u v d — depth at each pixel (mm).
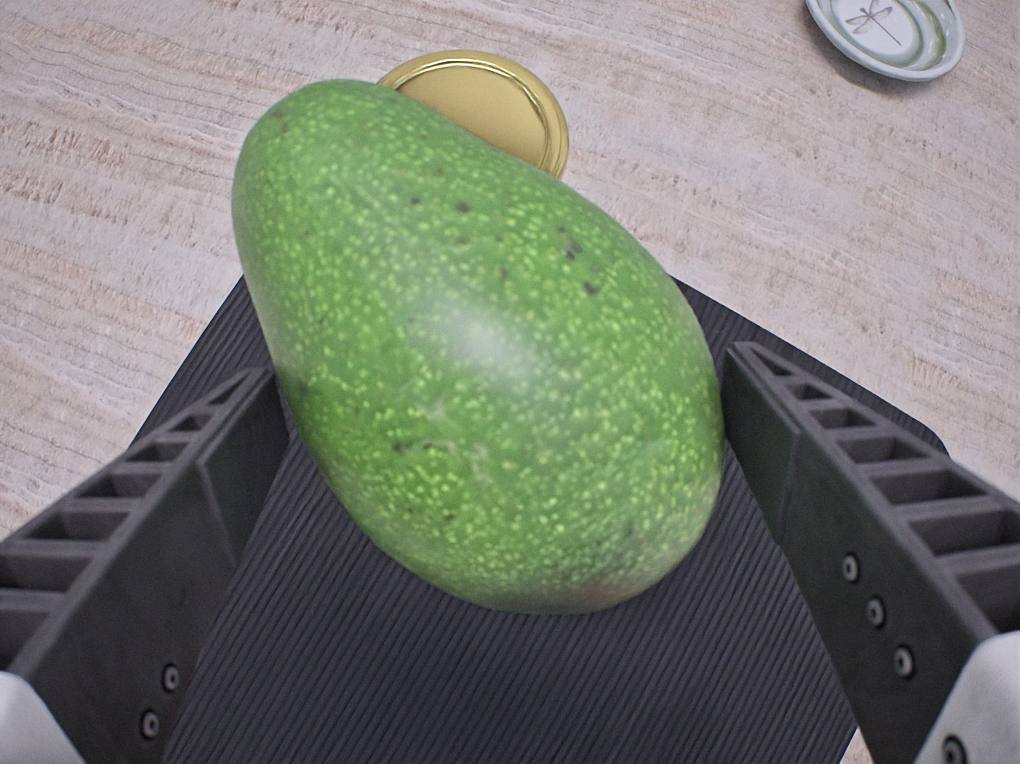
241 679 246
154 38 314
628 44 323
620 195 303
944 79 330
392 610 255
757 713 251
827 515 75
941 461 71
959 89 330
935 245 306
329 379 89
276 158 92
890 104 324
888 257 303
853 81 326
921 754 53
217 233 291
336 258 88
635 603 259
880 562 62
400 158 89
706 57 323
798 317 293
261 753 239
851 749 252
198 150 300
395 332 84
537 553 89
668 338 93
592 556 90
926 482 70
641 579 97
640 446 87
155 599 70
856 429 79
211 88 308
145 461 85
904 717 56
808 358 285
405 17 321
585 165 306
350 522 261
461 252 85
